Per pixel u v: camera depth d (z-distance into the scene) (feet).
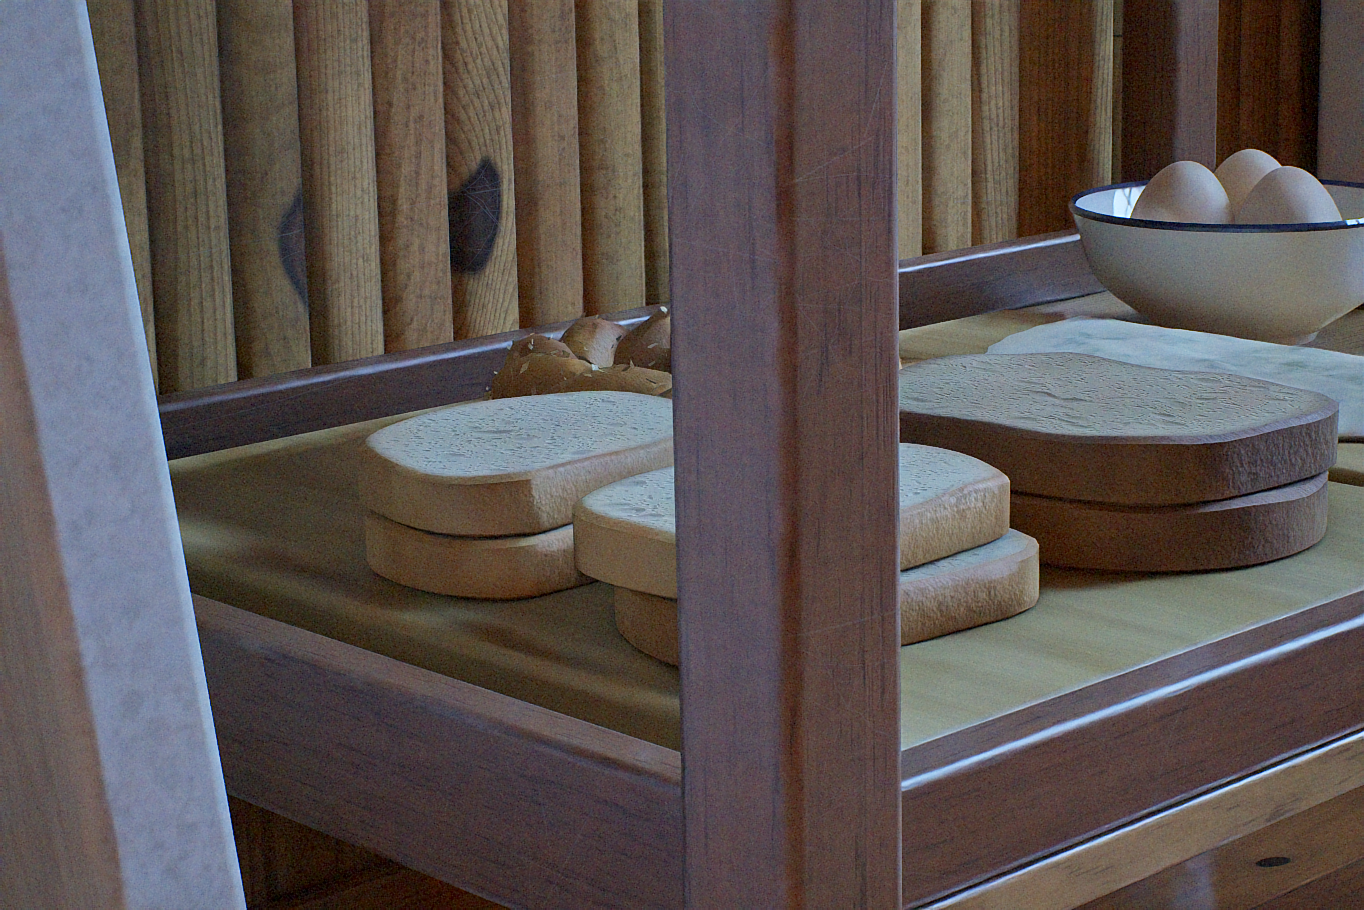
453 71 3.441
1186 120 4.142
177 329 3.224
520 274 3.574
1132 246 3.622
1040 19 4.147
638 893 1.897
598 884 1.927
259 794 2.216
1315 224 3.534
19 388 1.338
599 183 3.620
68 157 1.335
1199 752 2.060
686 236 1.716
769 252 1.667
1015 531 2.407
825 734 1.745
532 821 1.968
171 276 3.209
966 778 1.885
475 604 2.416
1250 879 3.807
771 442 1.693
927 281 3.853
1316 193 3.654
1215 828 2.088
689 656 1.779
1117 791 2.000
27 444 1.346
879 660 1.769
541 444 2.519
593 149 3.607
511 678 2.273
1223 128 4.481
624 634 2.294
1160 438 2.431
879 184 1.705
